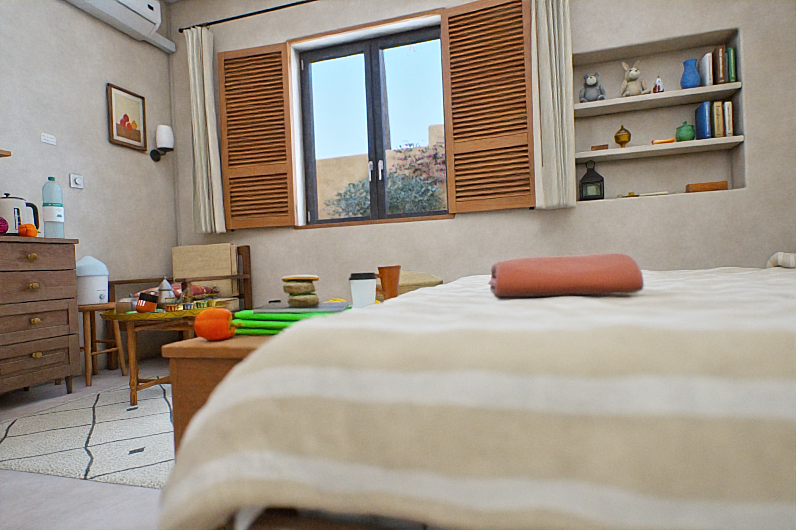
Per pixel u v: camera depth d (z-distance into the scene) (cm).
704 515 36.9
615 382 41.0
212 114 337.9
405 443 45.0
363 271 321.5
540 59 272.8
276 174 337.7
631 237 271.5
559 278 85.9
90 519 114.9
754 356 39.6
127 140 321.9
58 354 232.1
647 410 39.2
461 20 298.5
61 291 234.6
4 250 210.1
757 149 252.5
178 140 365.6
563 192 262.1
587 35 276.6
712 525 36.7
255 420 48.4
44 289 226.5
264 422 48.1
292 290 118.9
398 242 313.6
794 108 247.3
